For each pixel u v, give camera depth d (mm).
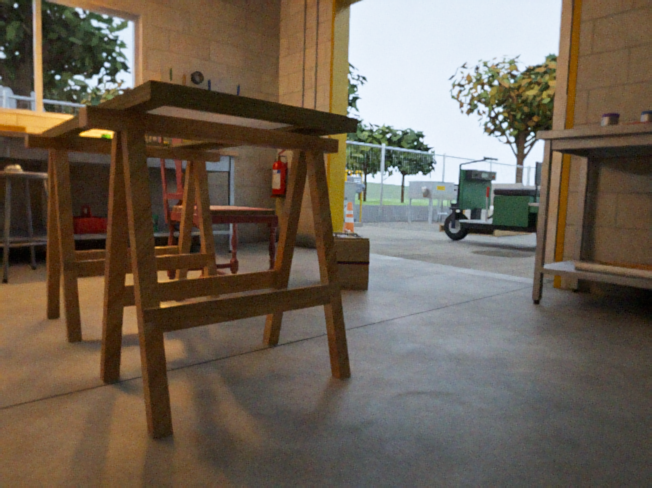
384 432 1048
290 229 1521
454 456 957
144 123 1077
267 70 4949
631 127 2017
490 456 960
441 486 854
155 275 1035
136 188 1034
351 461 929
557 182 3097
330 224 1401
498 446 1000
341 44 4420
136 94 980
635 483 874
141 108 1027
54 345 1552
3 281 2503
